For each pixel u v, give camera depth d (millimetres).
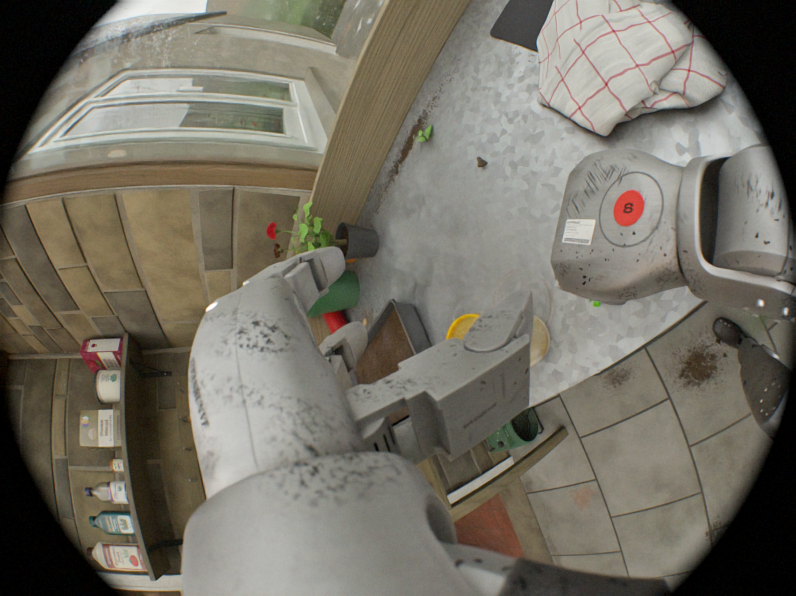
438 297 474
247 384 52
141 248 546
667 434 655
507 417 79
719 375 510
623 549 666
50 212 309
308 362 61
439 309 473
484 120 355
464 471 1182
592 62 161
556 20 183
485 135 358
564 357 284
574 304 273
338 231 650
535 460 885
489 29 308
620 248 99
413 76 445
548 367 302
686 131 139
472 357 76
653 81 131
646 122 173
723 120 101
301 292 124
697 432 549
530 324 101
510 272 347
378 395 71
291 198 642
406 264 550
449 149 425
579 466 968
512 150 324
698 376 582
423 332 498
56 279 432
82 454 514
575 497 954
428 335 501
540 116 279
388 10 318
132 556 361
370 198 668
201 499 673
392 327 536
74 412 573
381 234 629
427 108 461
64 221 351
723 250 50
